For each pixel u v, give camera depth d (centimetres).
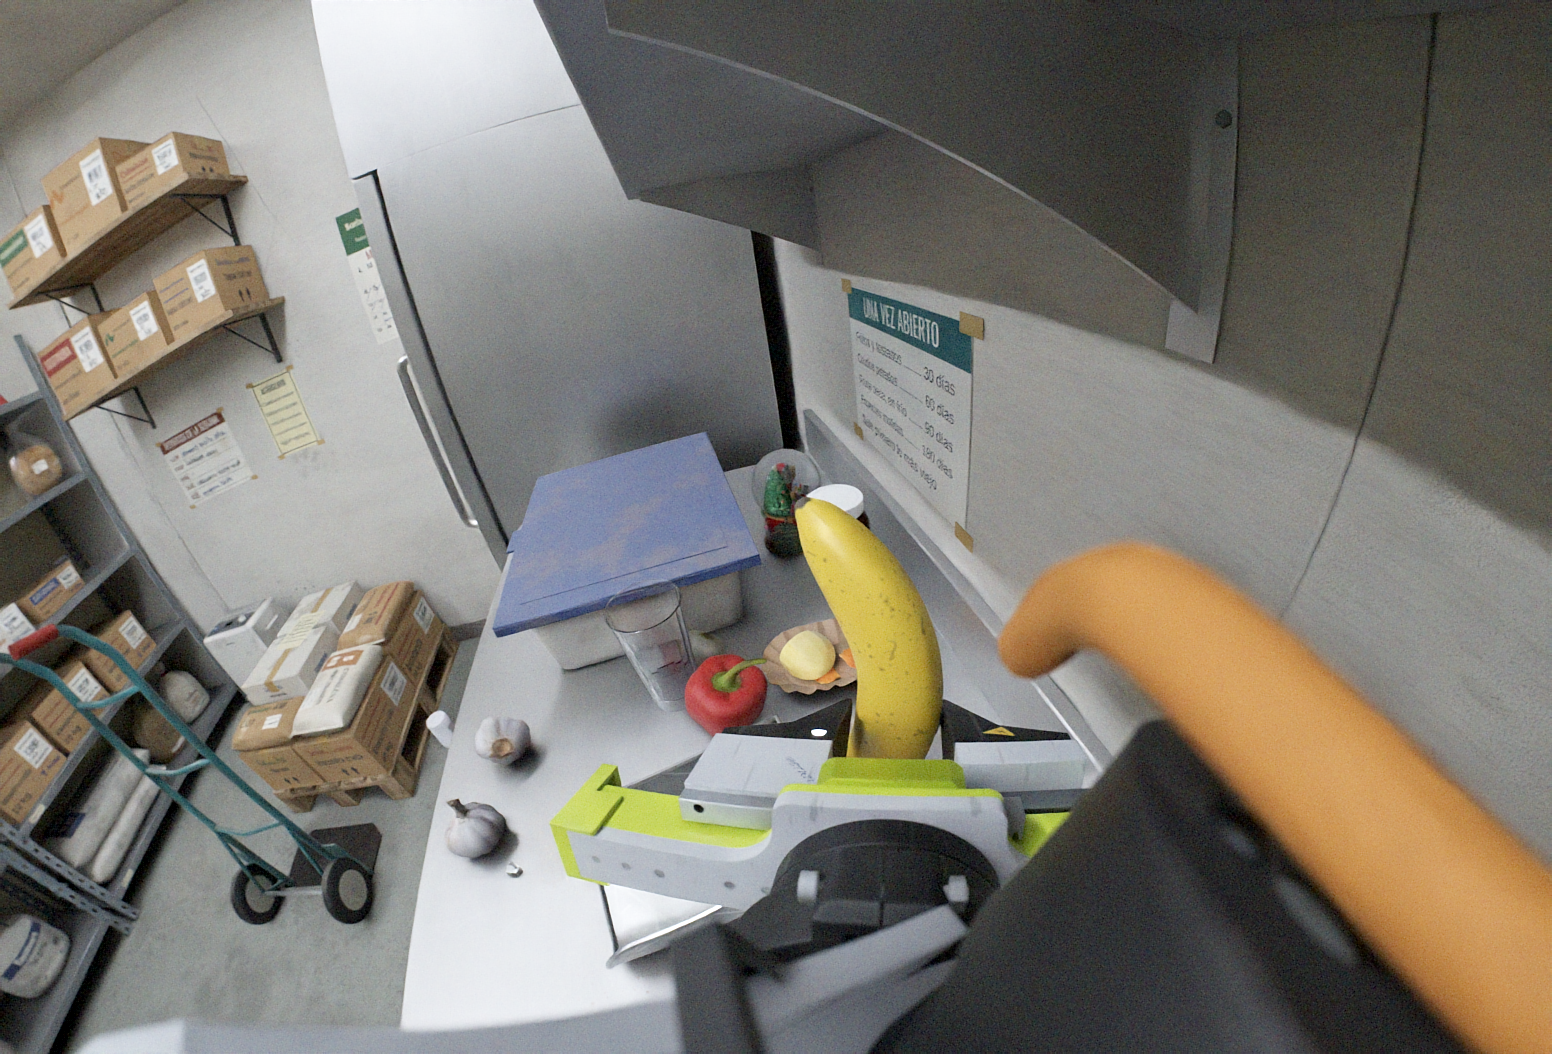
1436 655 11.5
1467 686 10.2
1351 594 15.1
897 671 17.4
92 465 110.7
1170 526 25.3
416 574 186.9
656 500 70.1
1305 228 13.1
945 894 7.2
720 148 39.9
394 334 141.1
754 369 103.2
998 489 43.1
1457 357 9.2
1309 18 8.3
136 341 86.3
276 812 91.4
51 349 71.5
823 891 7.5
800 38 11.2
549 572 58.7
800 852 10.6
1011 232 31.0
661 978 31.5
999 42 12.1
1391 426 12.3
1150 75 13.3
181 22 59.4
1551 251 5.3
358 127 57.8
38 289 62.2
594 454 103.2
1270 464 18.2
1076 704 38.0
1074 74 13.0
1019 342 34.5
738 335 98.7
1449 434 10.1
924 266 43.9
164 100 69.5
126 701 132.1
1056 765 13.0
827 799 11.1
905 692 17.6
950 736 15.9
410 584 180.4
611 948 33.5
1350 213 11.1
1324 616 16.6
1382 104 8.2
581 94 18.0
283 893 97.3
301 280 120.5
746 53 11.1
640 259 86.2
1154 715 29.1
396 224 69.2
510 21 57.1
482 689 59.3
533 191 74.4
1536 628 7.7
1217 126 14.4
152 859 104.3
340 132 57.0
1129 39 12.4
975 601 49.6
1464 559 10.2
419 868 119.4
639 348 94.8
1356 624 15.0
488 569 195.7
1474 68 5.1
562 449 100.7
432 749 158.0
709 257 89.3
